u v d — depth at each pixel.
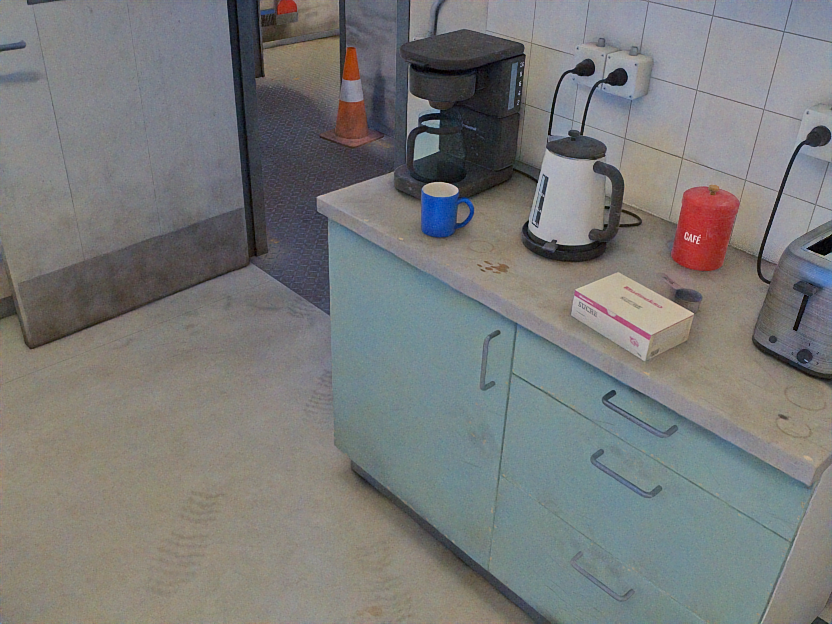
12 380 2.761
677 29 1.703
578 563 1.732
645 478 1.504
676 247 1.702
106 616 2.000
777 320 1.397
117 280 3.035
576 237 1.683
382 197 1.935
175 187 3.052
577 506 1.671
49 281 2.843
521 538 1.851
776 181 1.660
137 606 2.027
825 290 1.317
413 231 1.793
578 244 1.693
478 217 1.862
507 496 1.834
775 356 1.422
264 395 2.739
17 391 2.713
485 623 2.020
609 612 1.713
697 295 1.557
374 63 4.665
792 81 1.567
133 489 2.359
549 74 1.984
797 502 1.281
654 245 1.775
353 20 4.668
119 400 2.692
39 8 2.461
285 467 2.456
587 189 1.641
